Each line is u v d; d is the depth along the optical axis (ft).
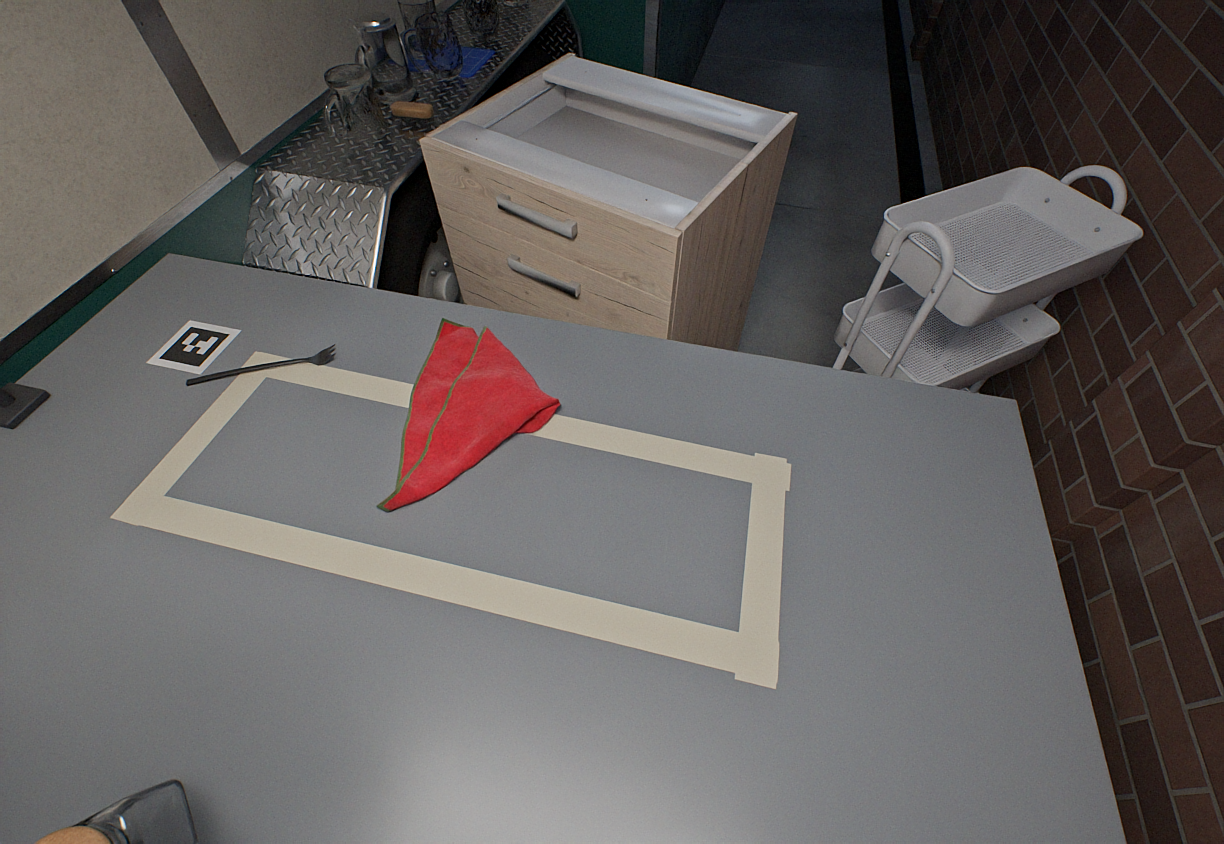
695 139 4.214
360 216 3.718
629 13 6.623
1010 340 4.284
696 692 1.739
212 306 2.836
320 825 1.539
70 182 2.810
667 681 1.758
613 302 3.703
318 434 2.347
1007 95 6.645
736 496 2.160
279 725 1.688
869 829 1.529
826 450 2.288
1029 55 6.287
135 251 3.172
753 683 1.753
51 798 1.578
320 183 3.758
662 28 6.947
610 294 3.666
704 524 2.088
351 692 1.742
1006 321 4.387
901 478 2.206
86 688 1.752
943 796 1.574
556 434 2.341
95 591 1.941
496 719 1.695
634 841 1.515
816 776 1.604
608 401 2.450
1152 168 3.985
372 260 3.713
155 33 3.048
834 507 2.129
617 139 4.309
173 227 3.364
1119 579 3.523
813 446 2.301
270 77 3.810
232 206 3.722
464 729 1.679
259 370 2.567
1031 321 4.208
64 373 2.561
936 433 2.338
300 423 2.382
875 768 1.615
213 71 3.413
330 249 3.765
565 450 2.293
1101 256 3.337
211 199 3.566
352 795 1.580
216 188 3.577
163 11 3.065
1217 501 2.984
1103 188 4.488
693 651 1.812
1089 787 1.585
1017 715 1.697
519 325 2.744
